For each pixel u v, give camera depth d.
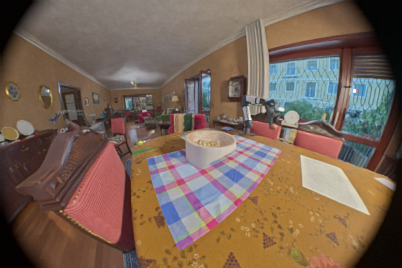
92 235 0.126
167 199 0.288
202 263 0.117
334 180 0.225
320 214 0.140
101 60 2.055
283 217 0.181
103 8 0.627
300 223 0.146
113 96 6.267
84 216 0.114
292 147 0.631
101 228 0.139
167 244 0.154
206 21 1.274
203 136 0.681
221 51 2.107
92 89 3.239
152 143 0.772
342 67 0.486
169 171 0.439
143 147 0.690
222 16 1.114
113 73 3.323
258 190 0.303
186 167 0.473
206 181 0.377
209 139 0.671
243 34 1.450
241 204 0.259
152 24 1.260
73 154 0.172
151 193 0.306
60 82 1.309
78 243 0.322
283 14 0.715
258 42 1.233
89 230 0.122
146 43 1.860
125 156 1.908
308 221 0.140
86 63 1.891
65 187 0.107
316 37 0.555
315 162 0.389
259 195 0.280
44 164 0.091
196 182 0.373
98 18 0.751
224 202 0.274
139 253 0.122
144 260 0.111
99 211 0.155
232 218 0.217
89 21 0.723
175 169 0.456
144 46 1.975
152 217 0.219
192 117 1.887
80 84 2.263
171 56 2.768
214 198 0.293
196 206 0.265
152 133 3.676
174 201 0.282
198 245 0.155
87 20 0.687
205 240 0.166
